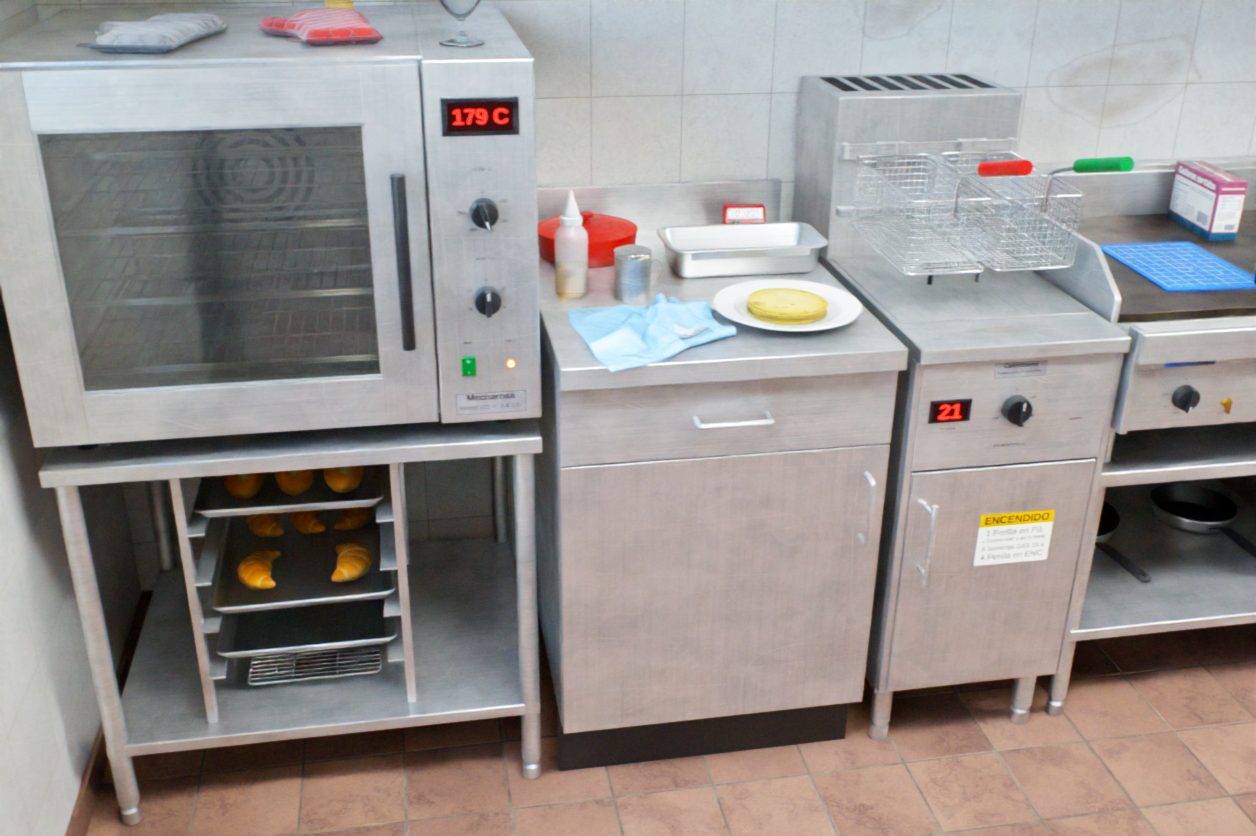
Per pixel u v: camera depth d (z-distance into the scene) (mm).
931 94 2525
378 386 2063
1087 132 2911
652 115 2712
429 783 2472
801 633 2386
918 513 2320
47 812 2151
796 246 2450
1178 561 2837
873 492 2233
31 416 1979
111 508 2731
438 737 2599
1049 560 2421
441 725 2634
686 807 2419
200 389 2011
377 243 1964
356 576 2376
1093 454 2335
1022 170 1986
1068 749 2586
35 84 1781
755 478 2225
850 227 2605
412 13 2360
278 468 2096
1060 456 2324
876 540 2328
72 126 1813
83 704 2414
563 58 2628
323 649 2563
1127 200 2911
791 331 2207
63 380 1964
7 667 1997
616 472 2169
